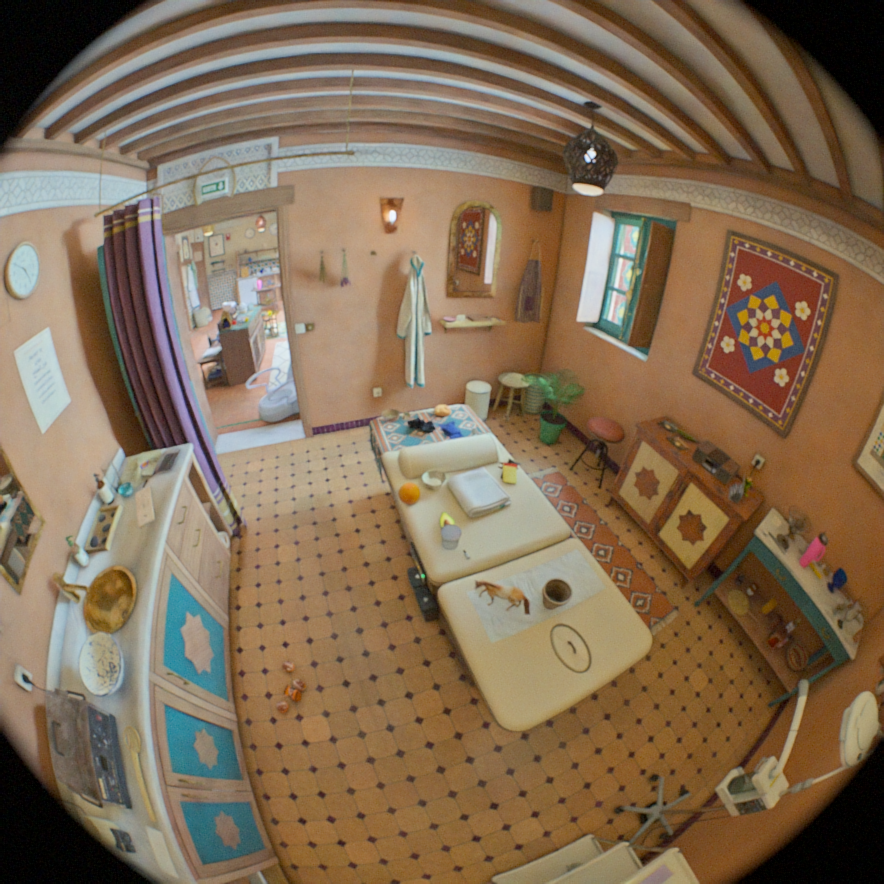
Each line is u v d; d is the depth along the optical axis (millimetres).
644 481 2141
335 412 3122
